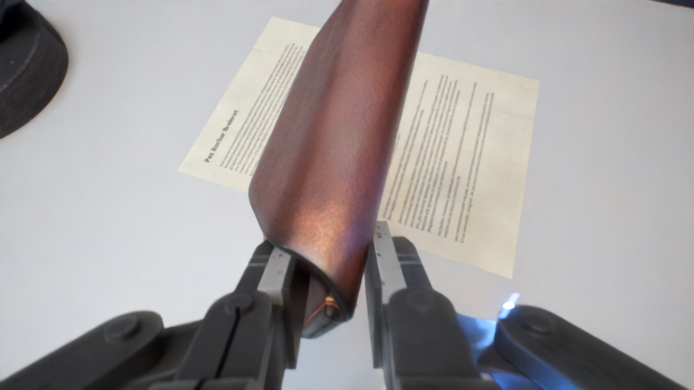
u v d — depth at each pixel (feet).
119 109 1.086
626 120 1.051
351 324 0.816
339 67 0.348
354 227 0.269
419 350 0.170
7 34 1.061
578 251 0.884
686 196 0.945
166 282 0.861
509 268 0.867
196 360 0.167
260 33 1.219
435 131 1.040
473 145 1.018
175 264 0.880
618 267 0.867
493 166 0.988
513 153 1.005
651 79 1.117
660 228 0.908
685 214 0.923
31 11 1.103
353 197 0.275
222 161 1.003
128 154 1.017
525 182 0.967
